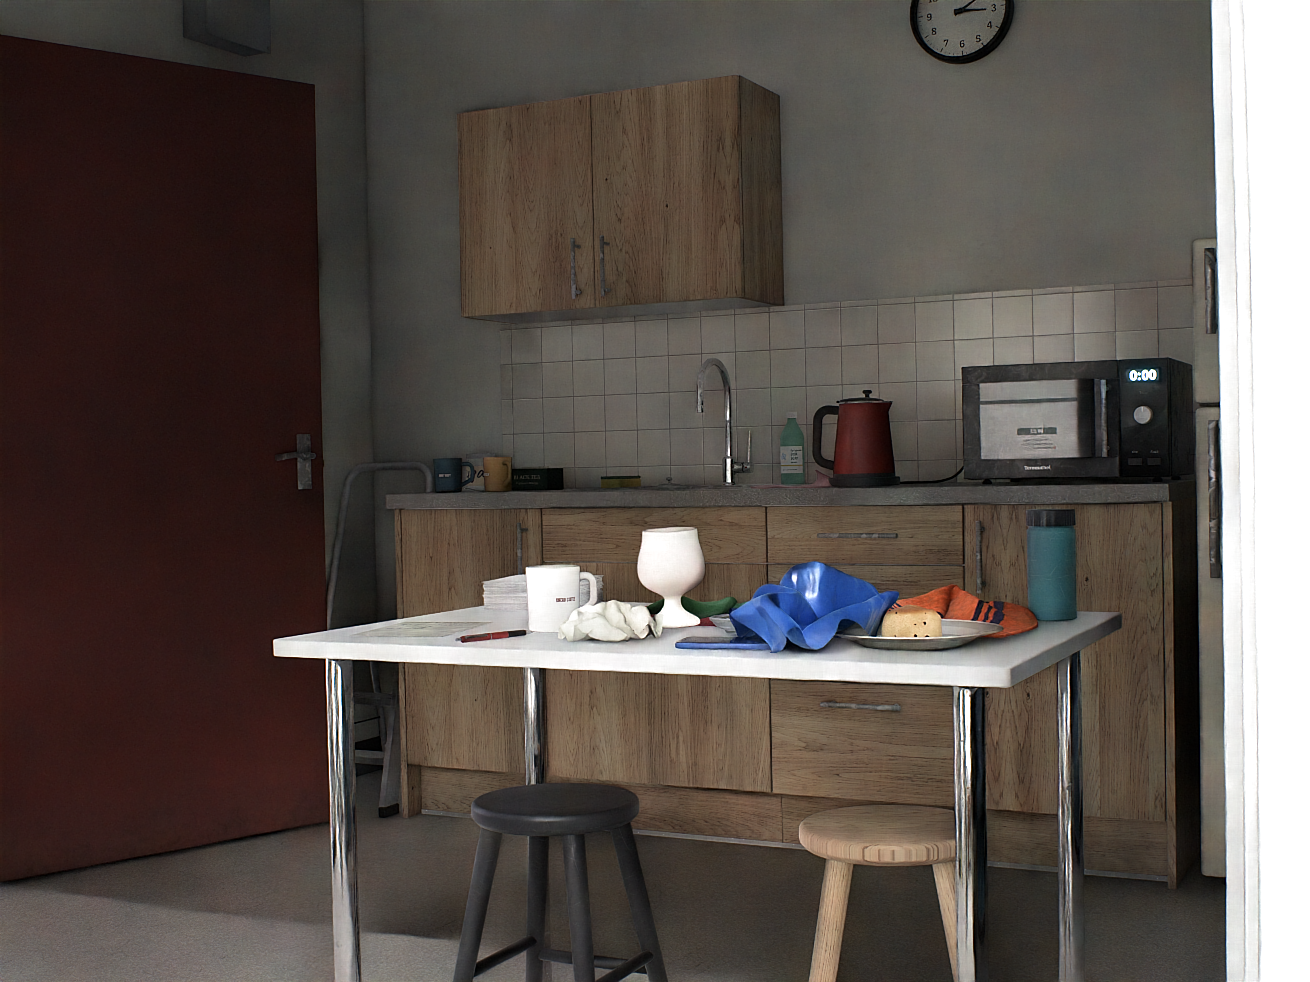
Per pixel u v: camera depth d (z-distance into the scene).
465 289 4.720
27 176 3.879
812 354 4.555
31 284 3.886
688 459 4.737
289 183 4.377
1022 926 3.334
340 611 5.089
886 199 4.453
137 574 4.072
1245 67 0.588
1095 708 3.654
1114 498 3.585
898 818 2.372
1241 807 0.644
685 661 2.073
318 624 4.436
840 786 3.936
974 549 3.772
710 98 4.354
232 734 4.253
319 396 4.440
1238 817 0.645
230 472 4.253
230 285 4.254
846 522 3.913
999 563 3.746
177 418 4.149
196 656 4.183
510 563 4.345
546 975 2.903
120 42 4.269
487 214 4.681
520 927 3.414
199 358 4.193
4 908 3.625
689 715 4.115
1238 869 0.645
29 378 3.882
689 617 2.433
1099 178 4.191
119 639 4.038
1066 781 2.465
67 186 3.948
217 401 4.228
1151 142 4.129
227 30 4.505
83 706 3.972
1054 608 2.393
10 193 3.850
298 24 4.933
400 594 4.509
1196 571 3.895
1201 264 3.508
